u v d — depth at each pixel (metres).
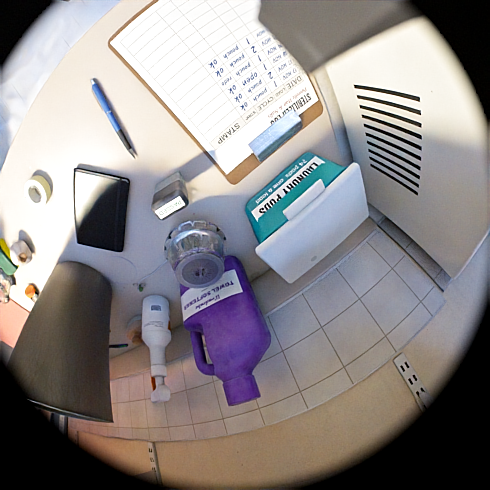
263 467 0.190
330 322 0.345
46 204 0.259
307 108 0.306
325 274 0.418
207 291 0.376
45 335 0.169
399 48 0.116
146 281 0.419
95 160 0.259
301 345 0.348
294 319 0.396
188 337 0.505
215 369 0.267
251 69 0.250
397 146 0.225
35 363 0.124
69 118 0.211
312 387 0.275
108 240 0.322
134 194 0.309
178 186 0.259
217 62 0.234
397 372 0.201
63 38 0.212
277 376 0.328
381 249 0.365
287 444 0.214
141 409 0.400
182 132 0.281
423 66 0.104
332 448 0.167
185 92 0.246
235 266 0.409
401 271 0.307
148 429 0.340
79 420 0.434
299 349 0.344
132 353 0.571
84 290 0.296
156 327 0.376
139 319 0.472
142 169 0.292
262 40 0.227
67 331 0.204
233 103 0.272
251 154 0.327
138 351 0.564
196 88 0.247
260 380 0.339
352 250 0.410
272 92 0.276
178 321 0.540
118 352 0.588
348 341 0.297
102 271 0.371
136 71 0.211
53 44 0.208
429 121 0.141
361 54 0.174
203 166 0.320
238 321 0.305
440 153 0.148
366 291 0.336
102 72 0.197
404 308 0.261
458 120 0.099
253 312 0.319
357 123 0.289
